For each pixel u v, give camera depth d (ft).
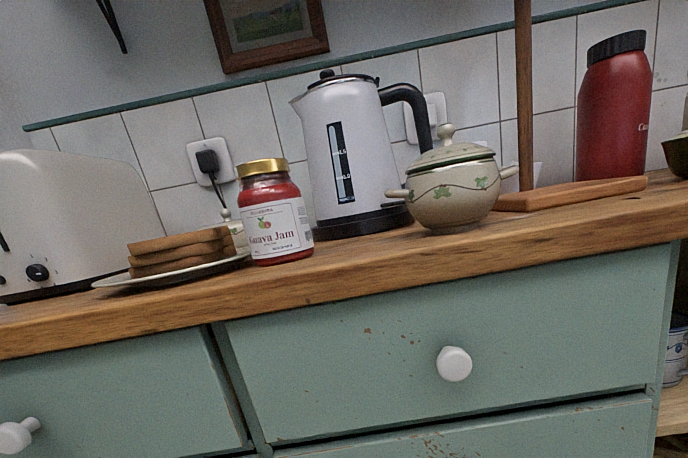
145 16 2.138
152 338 1.177
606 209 1.110
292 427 1.312
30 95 2.273
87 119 2.298
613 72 1.751
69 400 1.257
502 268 1.073
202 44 2.192
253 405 1.277
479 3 2.140
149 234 2.090
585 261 1.106
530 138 1.768
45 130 2.317
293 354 1.206
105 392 1.248
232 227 1.976
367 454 1.362
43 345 1.138
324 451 1.355
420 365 1.228
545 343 1.205
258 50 2.168
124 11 2.127
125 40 2.178
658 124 2.358
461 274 1.076
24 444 1.205
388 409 1.290
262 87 2.250
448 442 1.347
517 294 1.141
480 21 2.172
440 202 1.123
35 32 2.157
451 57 2.208
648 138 2.387
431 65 2.222
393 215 1.775
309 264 1.147
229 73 2.234
